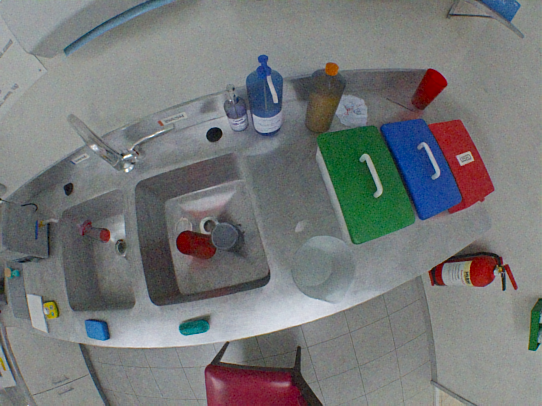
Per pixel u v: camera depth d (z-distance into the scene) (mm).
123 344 425
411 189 470
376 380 1081
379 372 1102
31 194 538
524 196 447
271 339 1211
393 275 500
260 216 548
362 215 449
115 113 472
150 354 1130
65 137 441
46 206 548
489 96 506
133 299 634
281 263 514
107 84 377
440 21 391
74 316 432
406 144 506
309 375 1122
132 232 530
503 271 499
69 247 543
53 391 415
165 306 472
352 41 478
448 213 549
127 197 562
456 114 718
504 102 445
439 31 432
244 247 705
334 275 504
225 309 477
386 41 484
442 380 898
